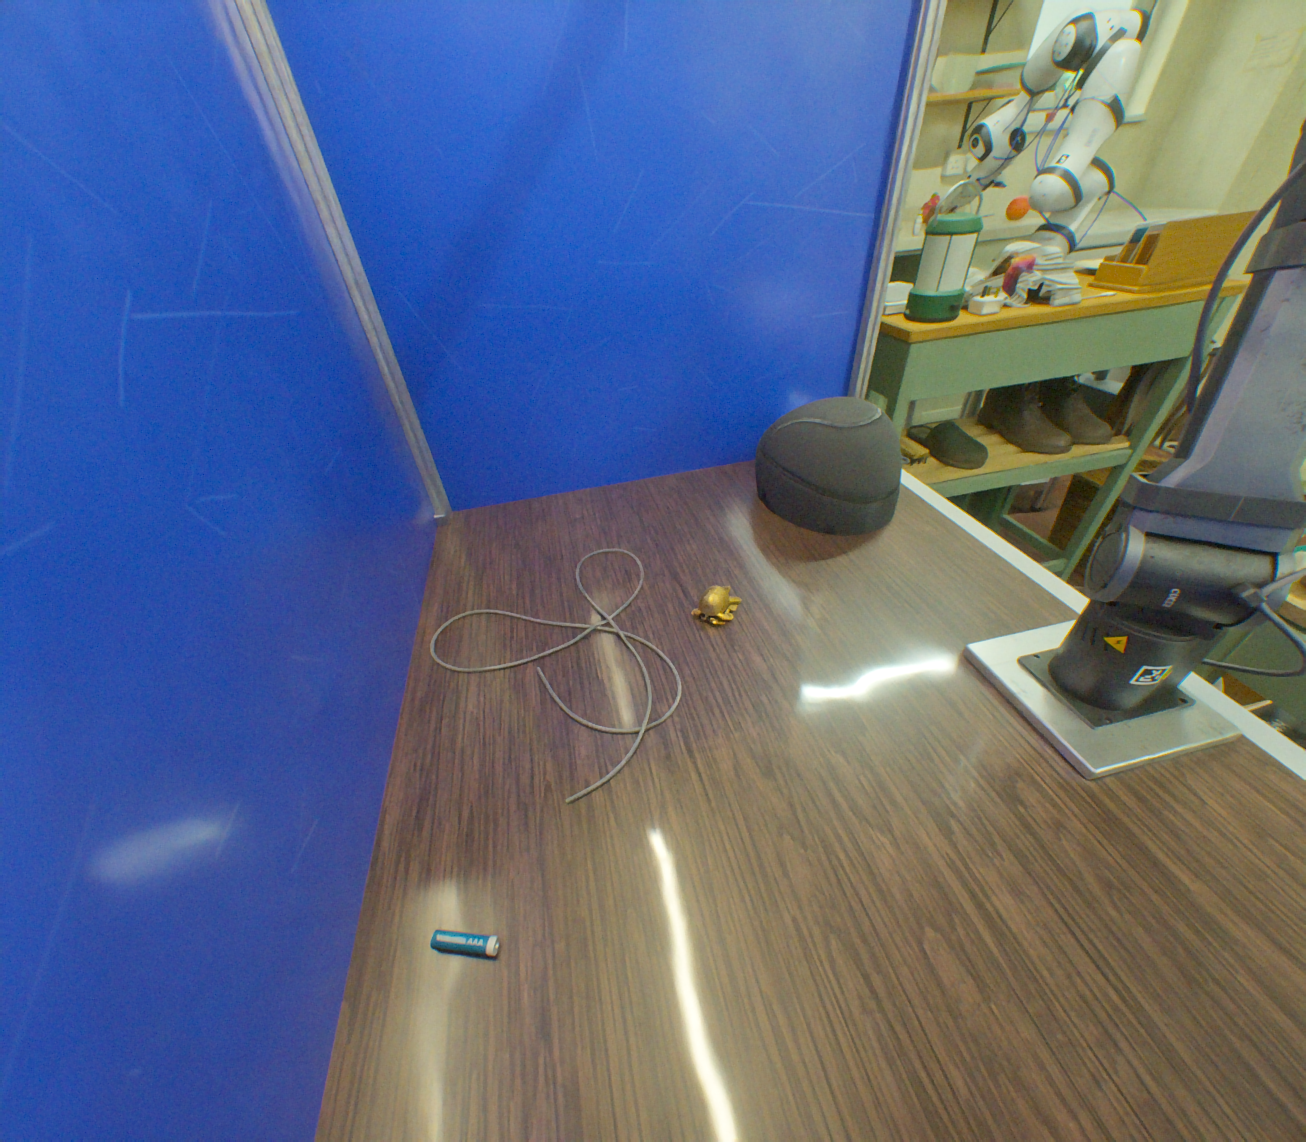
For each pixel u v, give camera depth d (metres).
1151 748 0.379
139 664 0.216
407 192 0.537
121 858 0.192
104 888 0.184
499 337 0.640
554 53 0.497
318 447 0.418
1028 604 0.524
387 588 0.506
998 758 0.396
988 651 0.463
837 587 0.568
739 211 0.612
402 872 0.364
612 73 0.515
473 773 0.421
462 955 0.321
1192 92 2.271
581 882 0.349
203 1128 0.204
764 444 0.677
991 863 0.338
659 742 0.430
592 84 0.516
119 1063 0.178
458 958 0.320
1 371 0.183
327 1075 0.282
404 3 0.458
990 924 0.312
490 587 0.618
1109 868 0.331
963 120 2.181
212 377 0.301
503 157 0.536
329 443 0.440
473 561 0.664
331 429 0.449
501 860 0.365
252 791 0.267
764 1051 0.275
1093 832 0.348
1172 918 0.307
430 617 0.582
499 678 0.501
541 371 0.676
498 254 0.587
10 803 0.161
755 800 0.385
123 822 0.196
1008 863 0.338
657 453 0.786
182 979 0.207
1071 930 0.307
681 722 0.444
